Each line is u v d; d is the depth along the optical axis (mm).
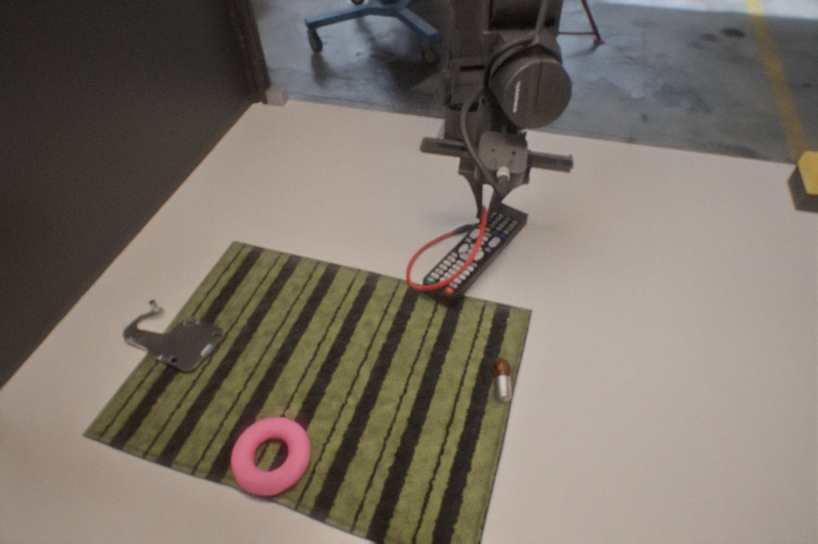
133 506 496
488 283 664
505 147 510
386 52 2748
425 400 554
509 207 727
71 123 608
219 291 663
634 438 525
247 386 572
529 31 494
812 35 2734
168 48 734
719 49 2664
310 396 562
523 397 558
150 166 743
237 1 828
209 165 846
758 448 514
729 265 672
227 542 472
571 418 541
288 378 577
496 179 509
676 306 632
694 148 2123
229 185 811
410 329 615
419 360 587
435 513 479
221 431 538
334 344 605
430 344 601
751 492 487
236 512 489
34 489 509
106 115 653
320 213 762
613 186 782
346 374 578
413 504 485
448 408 548
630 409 545
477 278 657
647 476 500
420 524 473
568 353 592
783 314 619
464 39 710
